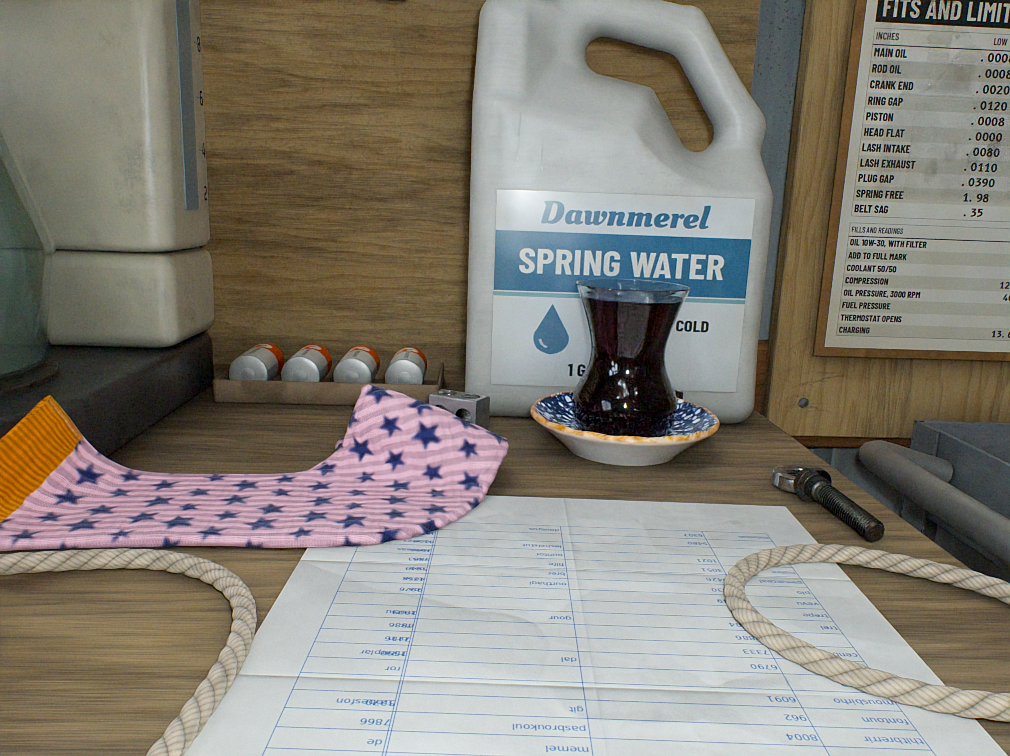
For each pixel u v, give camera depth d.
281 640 0.244
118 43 0.431
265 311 0.633
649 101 0.492
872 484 0.745
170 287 0.465
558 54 0.493
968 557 0.766
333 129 0.605
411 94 0.602
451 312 0.640
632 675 0.233
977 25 0.597
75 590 0.271
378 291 0.634
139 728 0.203
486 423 0.476
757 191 0.478
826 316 0.640
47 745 0.196
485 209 0.477
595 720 0.212
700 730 0.210
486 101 0.465
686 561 0.310
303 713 0.210
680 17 0.492
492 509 0.355
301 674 0.227
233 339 0.637
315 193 0.615
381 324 0.640
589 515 0.352
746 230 0.478
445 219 0.624
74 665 0.229
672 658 0.243
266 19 0.586
